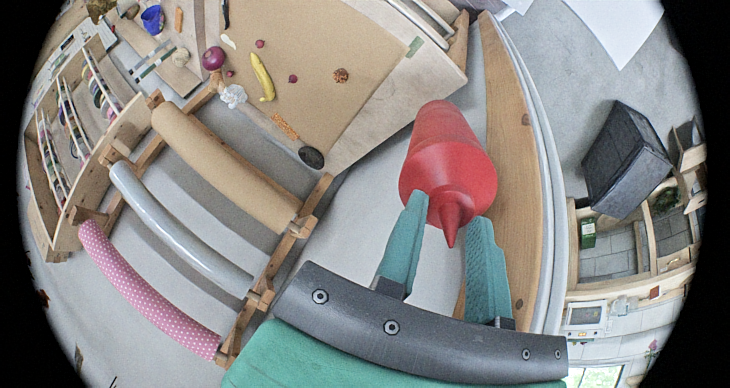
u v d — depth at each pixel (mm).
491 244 94
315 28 324
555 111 846
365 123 490
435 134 151
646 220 391
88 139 268
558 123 884
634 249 564
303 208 716
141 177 470
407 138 537
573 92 685
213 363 409
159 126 378
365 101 433
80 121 228
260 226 679
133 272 267
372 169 627
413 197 116
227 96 537
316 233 702
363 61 351
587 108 675
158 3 319
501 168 182
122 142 377
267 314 568
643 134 308
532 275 97
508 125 205
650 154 256
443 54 280
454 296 155
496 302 64
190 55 538
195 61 559
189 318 324
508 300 65
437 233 231
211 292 517
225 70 539
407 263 76
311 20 311
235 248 612
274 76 481
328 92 456
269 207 485
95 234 201
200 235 557
